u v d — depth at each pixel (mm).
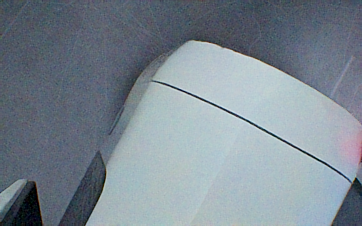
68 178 154
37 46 152
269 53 162
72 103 154
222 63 90
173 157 88
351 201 108
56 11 152
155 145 91
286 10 163
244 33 161
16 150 152
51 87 153
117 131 114
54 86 153
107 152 112
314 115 88
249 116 86
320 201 90
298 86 88
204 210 86
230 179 86
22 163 152
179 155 88
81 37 154
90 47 154
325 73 165
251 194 87
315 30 165
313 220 90
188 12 158
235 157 86
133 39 156
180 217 86
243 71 89
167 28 158
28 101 152
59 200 154
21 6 151
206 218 86
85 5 154
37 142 153
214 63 91
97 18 154
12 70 151
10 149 152
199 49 95
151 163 90
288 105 87
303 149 88
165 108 93
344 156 91
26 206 114
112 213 91
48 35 152
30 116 152
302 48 164
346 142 91
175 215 86
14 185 119
